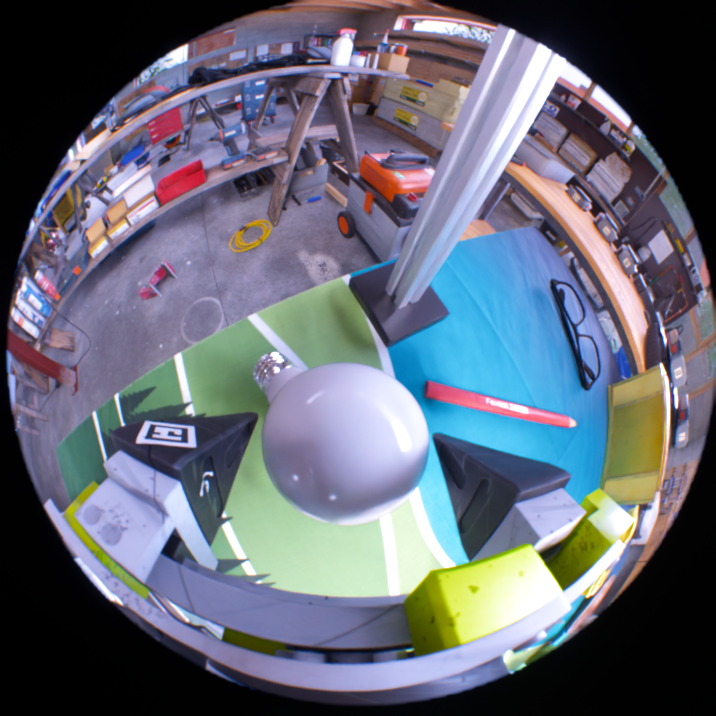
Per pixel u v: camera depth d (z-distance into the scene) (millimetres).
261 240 1067
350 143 866
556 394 186
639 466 101
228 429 65
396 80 1298
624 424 157
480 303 204
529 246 262
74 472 73
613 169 636
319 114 2038
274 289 1019
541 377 189
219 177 706
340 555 119
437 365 176
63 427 483
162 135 1048
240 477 128
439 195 90
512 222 1593
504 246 246
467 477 67
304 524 124
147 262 966
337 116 734
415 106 1457
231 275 1013
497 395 175
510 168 307
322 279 1072
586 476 160
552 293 229
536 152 297
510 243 252
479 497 58
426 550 126
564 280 257
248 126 1768
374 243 1019
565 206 311
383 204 821
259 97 1358
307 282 1055
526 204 1569
